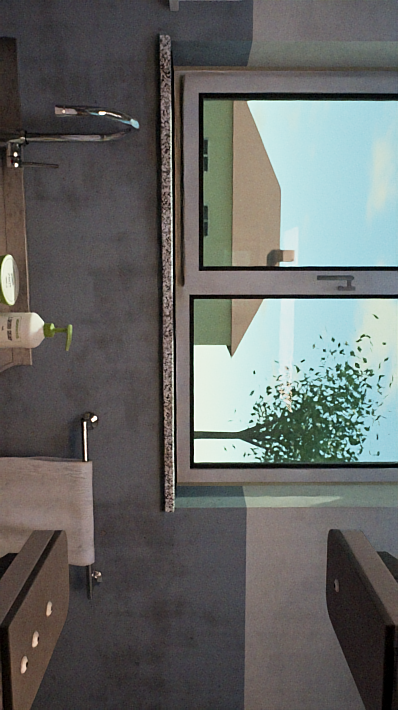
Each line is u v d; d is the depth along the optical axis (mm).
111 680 1487
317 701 1502
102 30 1245
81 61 1254
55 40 1247
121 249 1318
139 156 1286
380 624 87
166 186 1268
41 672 101
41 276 1326
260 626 1467
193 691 1494
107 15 1240
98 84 1262
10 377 1362
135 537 1427
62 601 117
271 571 1444
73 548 1339
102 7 1238
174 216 1443
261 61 1368
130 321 1343
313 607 1460
